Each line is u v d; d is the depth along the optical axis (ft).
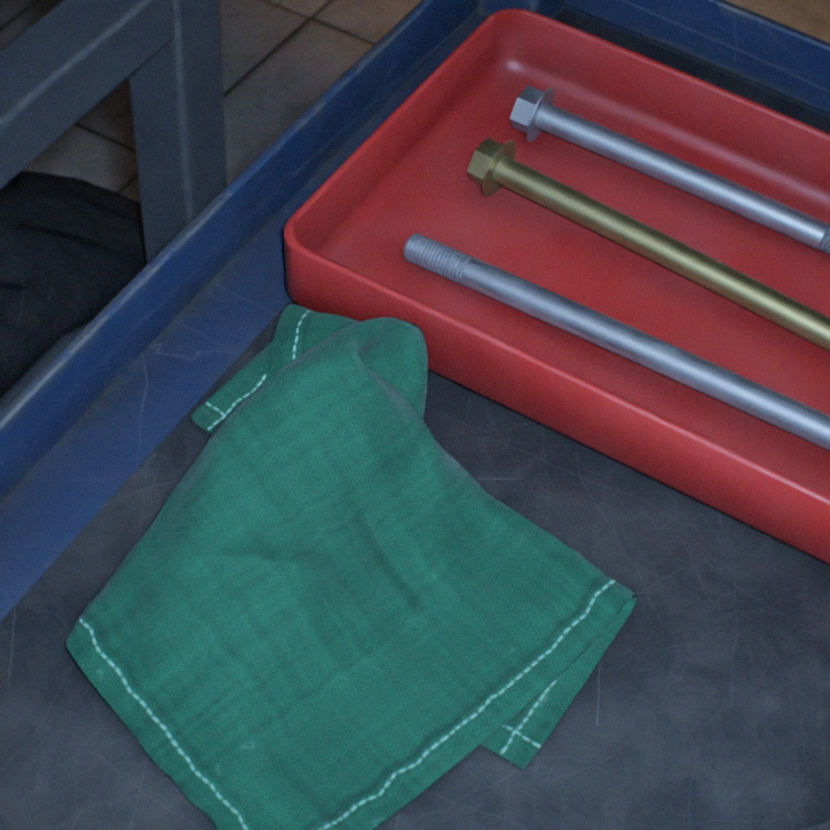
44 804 1.398
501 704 1.478
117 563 1.561
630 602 1.548
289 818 1.386
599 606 1.528
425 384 1.639
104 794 1.408
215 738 1.422
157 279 1.683
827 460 1.672
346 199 1.813
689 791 1.439
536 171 1.848
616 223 1.808
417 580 1.548
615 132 1.900
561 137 1.920
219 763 1.411
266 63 6.210
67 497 1.608
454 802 1.423
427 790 1.429
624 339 1.713
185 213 2.421
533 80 2.019
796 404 1.659
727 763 1.458
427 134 1.928
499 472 1.652
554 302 1.739
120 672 1.452
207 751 1.419
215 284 1.795
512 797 1.429
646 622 1.549
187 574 1.477
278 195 1.845
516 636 1.524
